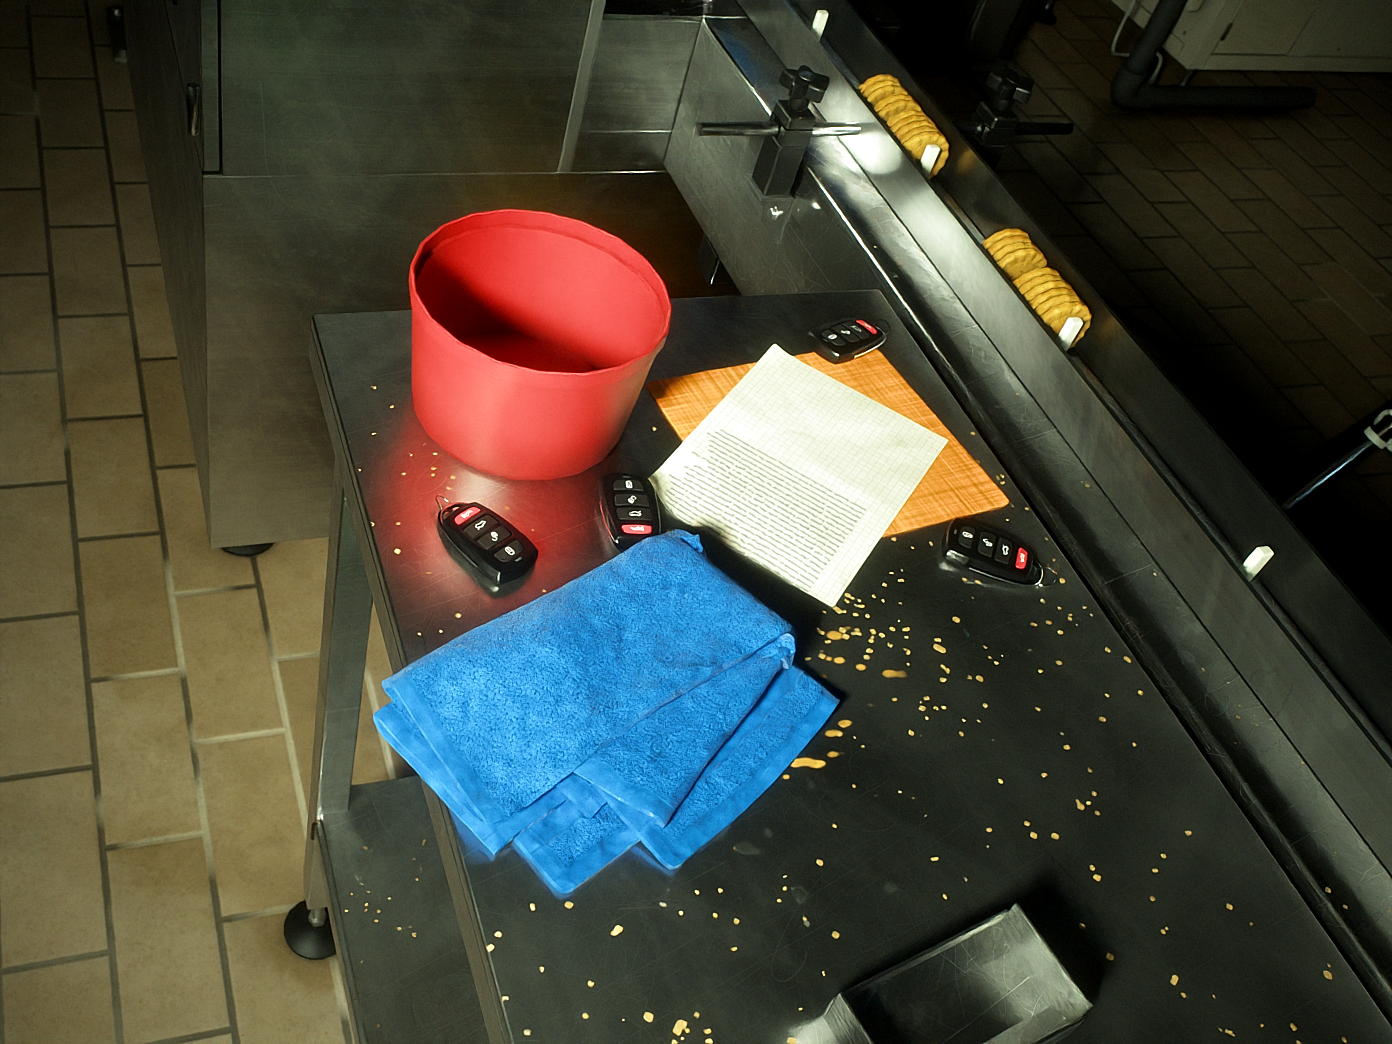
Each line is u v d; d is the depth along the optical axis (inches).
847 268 45.09
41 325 87.30
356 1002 49.12
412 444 34.13
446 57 51.51
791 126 45.61
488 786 26.95
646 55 53.89
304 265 57.06
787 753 29.24
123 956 60.42
